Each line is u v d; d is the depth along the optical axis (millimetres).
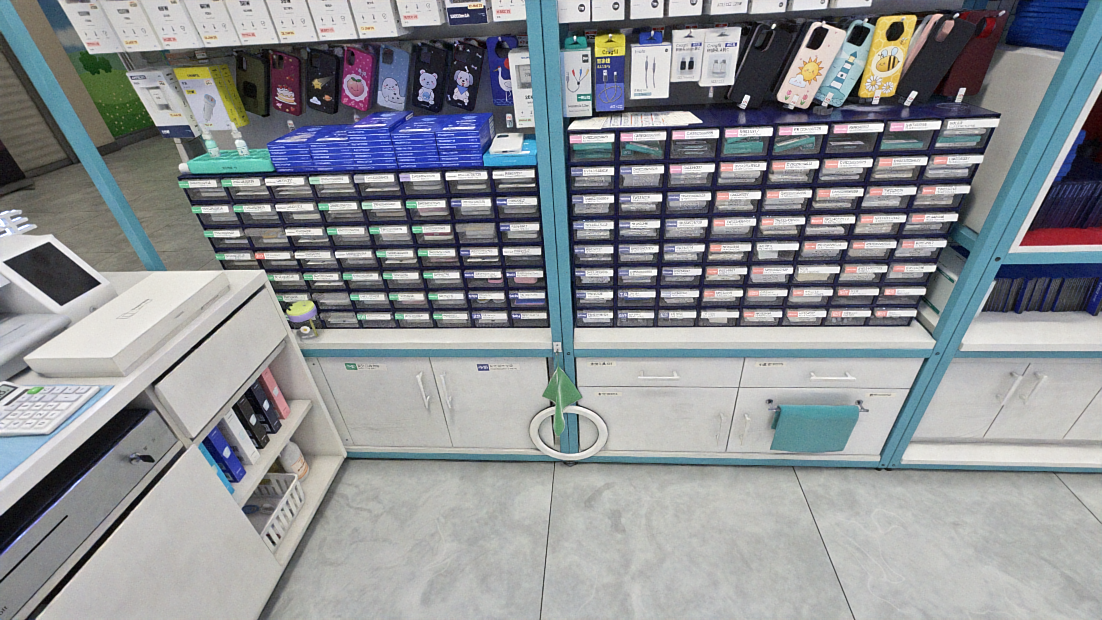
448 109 1403
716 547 1399
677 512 1497
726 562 1362
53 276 1003
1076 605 1228
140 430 934
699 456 1599
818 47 1101
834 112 1122
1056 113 964
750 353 1346
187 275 1141
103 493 865
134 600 908
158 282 1119
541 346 1384
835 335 1329
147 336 955
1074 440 1540
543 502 1551
